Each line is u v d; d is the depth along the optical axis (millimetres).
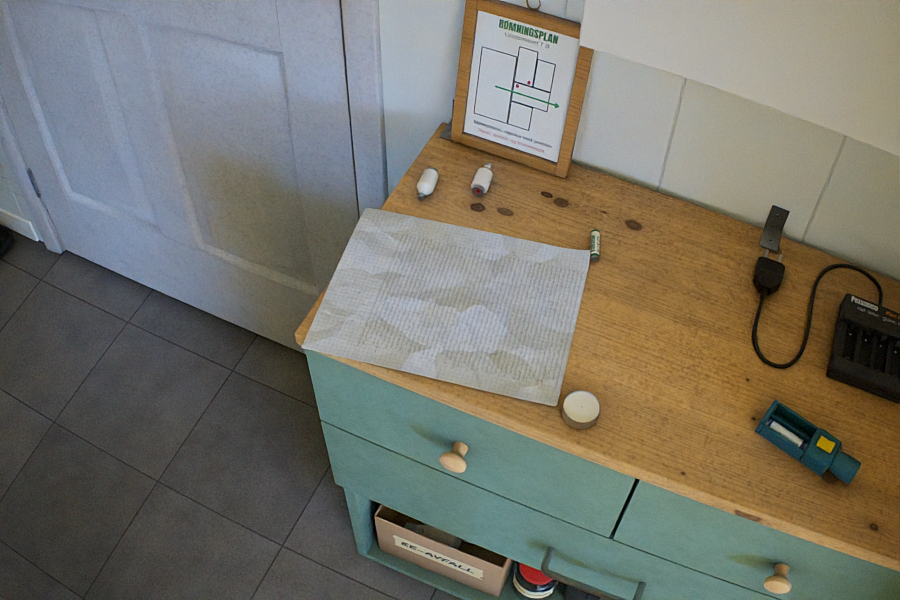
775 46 749
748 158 1007
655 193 1094
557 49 998
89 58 1430
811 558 862
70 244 2020
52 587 1534
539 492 1003
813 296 990
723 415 897
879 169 925
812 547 844
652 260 1026
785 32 733
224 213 1611
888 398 902
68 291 1986
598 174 1112
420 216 1063
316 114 1289
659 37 803
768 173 1009
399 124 1228
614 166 1115
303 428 1778
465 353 943
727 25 758
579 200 1083
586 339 956
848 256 1042
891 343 932
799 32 726
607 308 982
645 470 859
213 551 1606
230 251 1719
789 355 944
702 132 1011
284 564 1595
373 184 1330
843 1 679
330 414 1088
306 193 1447
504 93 1069
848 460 831
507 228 1053
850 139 916
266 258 1664
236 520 1648
